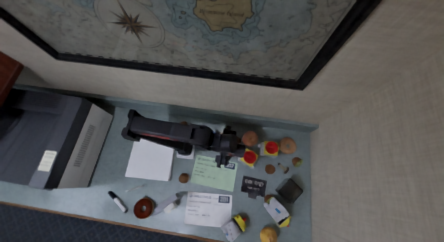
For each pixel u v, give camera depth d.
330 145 0.785
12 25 0.495
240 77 0.575
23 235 1.653
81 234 1.648
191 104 0.922
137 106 1.009
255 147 0.973
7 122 0.802
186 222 0.859
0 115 0.786
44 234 1.653
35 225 1.678
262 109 0.848
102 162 0.959
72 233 1.652
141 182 0.923
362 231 0.551
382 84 0.546
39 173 0.702
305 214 0.863
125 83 0.807
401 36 0.387
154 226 0.856
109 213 0.878
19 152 0.760
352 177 0.625
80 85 0.907
